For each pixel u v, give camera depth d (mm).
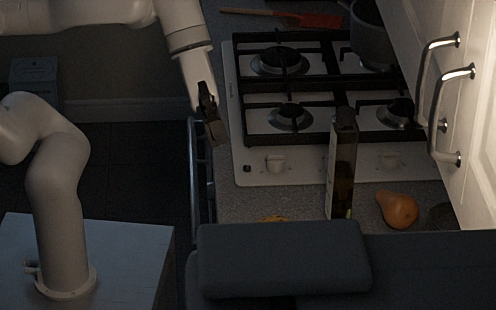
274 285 586
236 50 2387
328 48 2461
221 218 1956
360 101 2214
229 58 2439
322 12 2650
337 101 2212
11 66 3589
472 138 1201
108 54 3692
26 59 3629
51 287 2013
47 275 1999
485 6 1130
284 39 2493
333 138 1835
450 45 1245
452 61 1276
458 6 1239
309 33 2488
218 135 1709
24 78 3523
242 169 2076
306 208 1985
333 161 1853
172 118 3857
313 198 2011
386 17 1692
